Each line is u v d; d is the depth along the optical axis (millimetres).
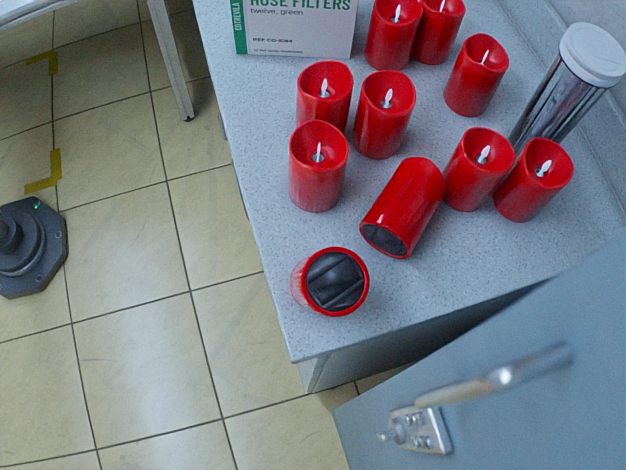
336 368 930
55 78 1893
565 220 754
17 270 1518
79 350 1517
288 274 702
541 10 812
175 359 1527
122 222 1679
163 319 1570
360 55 847
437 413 399
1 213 1552
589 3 711
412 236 657
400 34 747
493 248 730
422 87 829
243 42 808
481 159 677
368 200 748
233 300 1604
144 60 1934
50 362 1496
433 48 806
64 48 1954
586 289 180
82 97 1860
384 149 744
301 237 722
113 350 1525
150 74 1908
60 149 1773
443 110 814
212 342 1553
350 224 733
